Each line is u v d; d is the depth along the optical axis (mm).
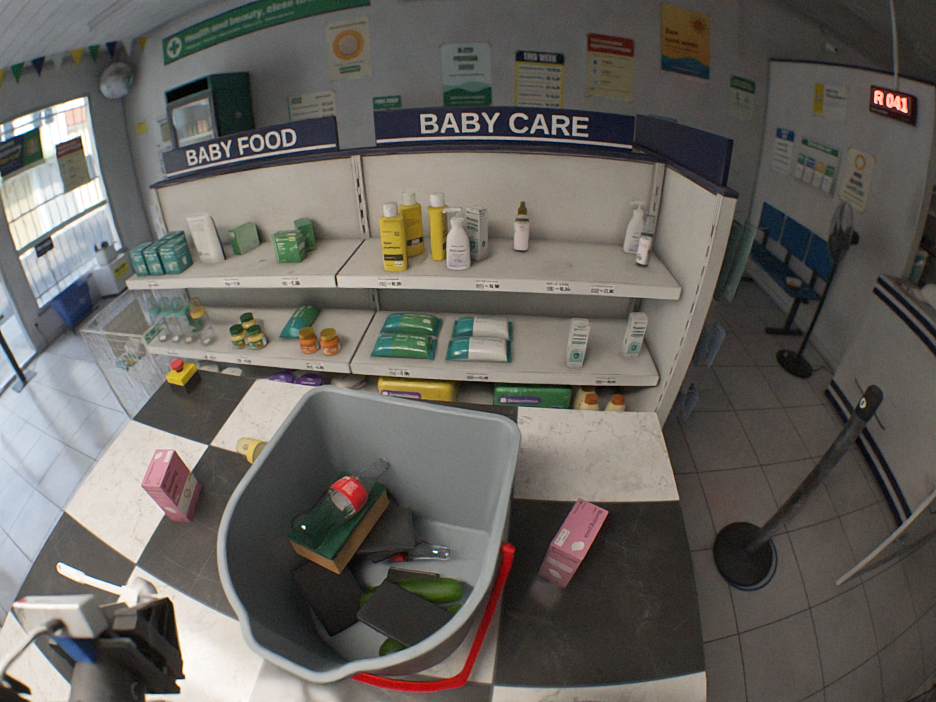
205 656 372
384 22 2679
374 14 2638
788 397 1838
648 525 578
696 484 1480
